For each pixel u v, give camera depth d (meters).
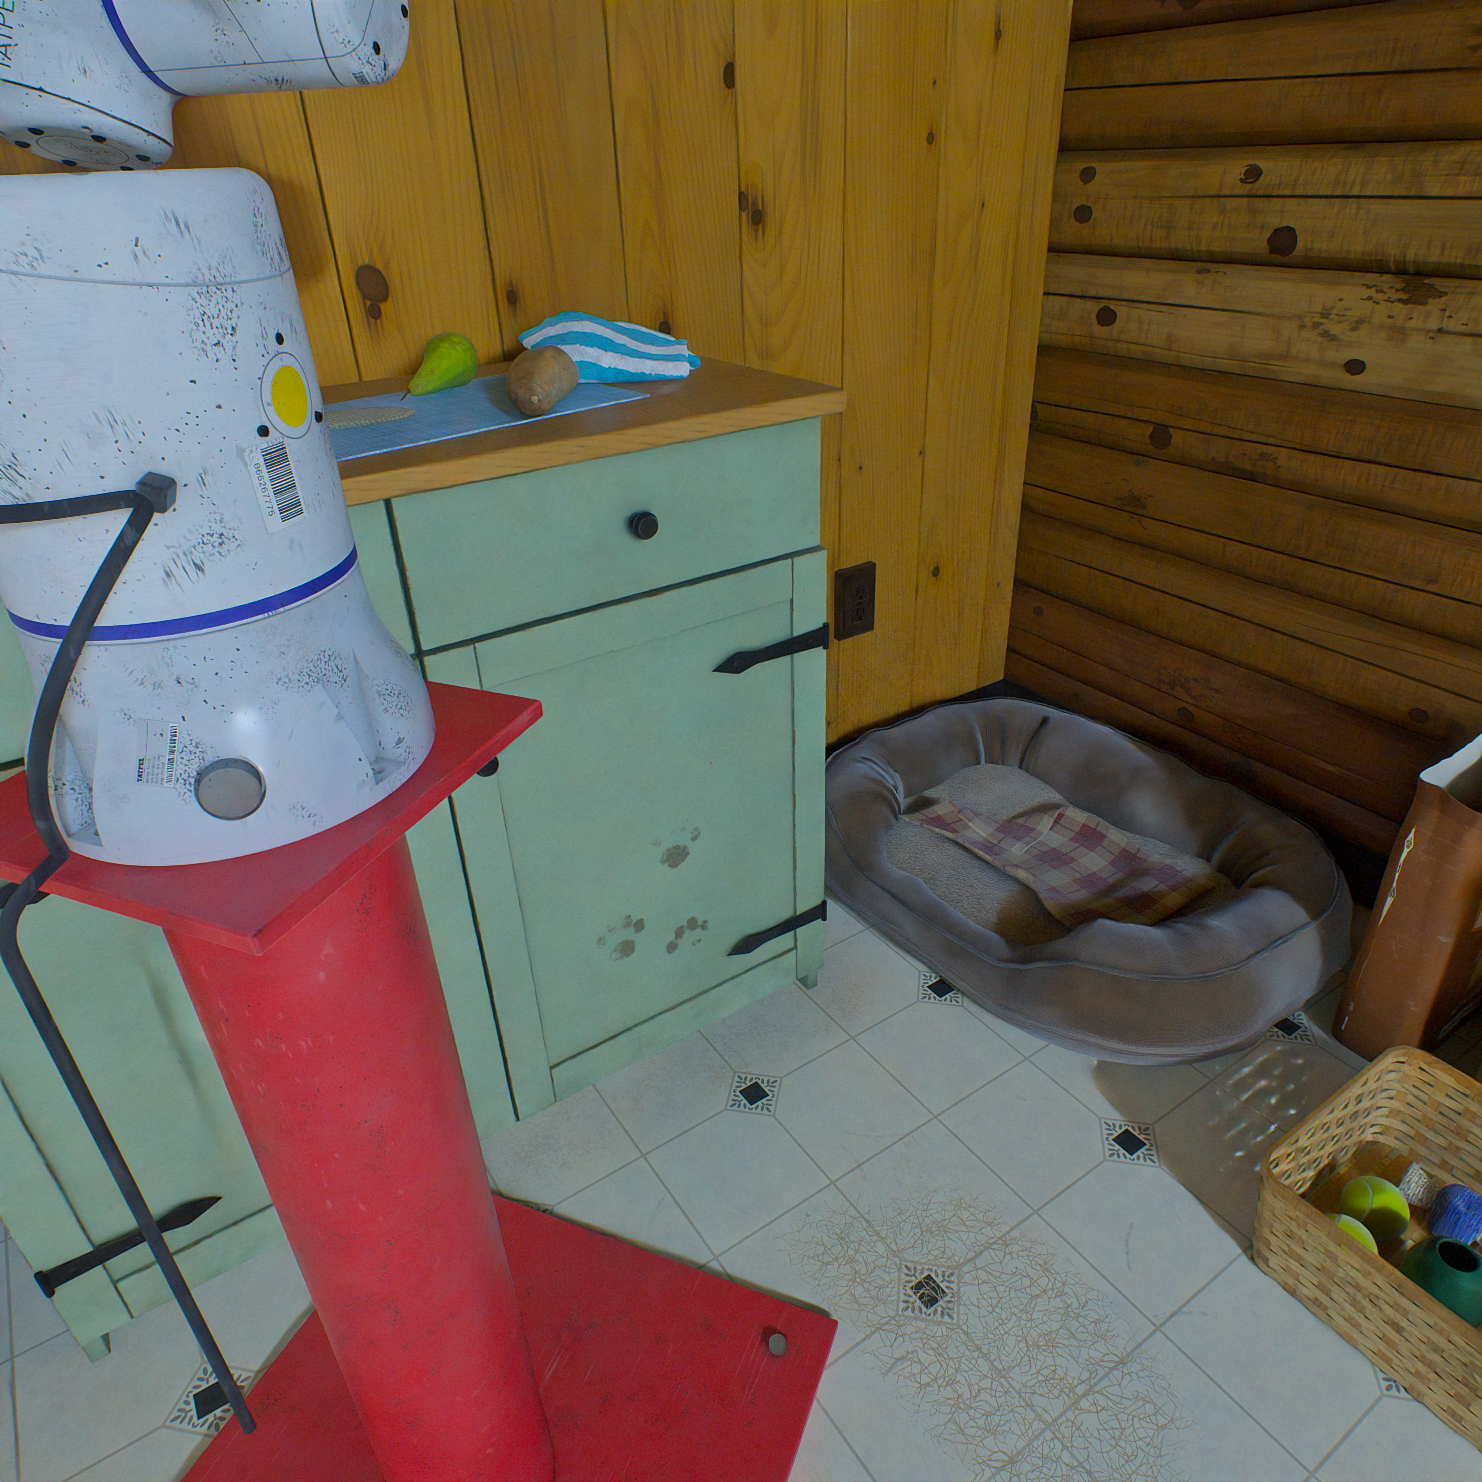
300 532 0.474
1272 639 1.645
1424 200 1.295
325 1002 0.578
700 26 1.294
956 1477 0.962
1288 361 1.496
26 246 0.373
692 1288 1.118
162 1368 1.074
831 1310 1.105
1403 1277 0.961
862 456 1.719
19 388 0.395
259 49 0.582
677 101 1.315
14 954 0.455
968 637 2.058
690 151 1.350
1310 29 1.345
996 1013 1.422
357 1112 0.622
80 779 0.491
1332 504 1.514
